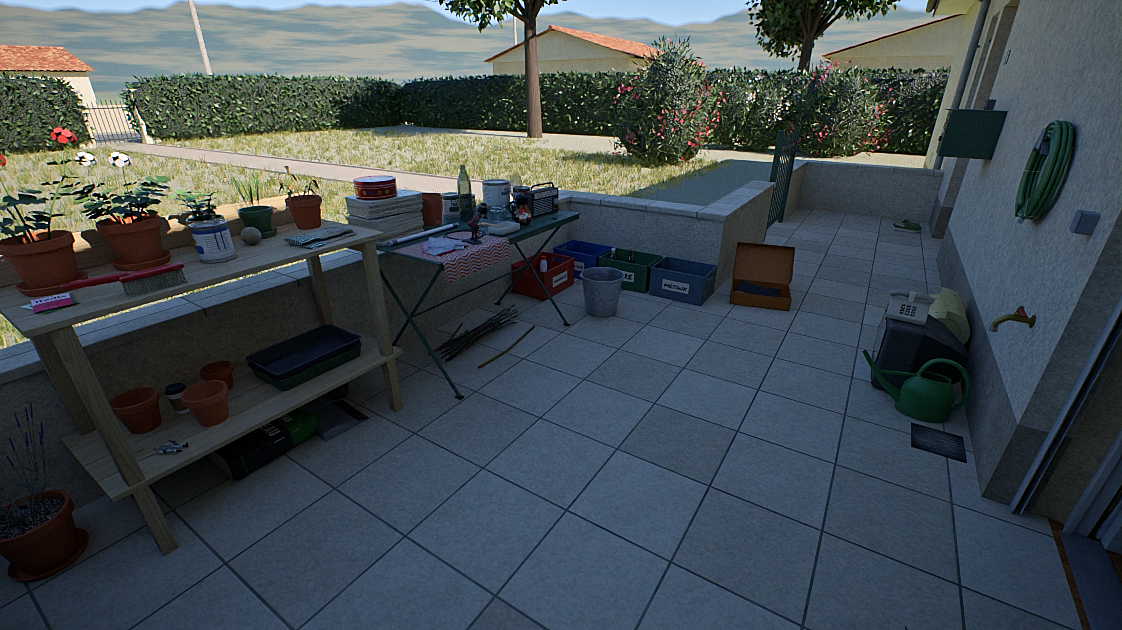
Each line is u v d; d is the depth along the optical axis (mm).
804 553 1580
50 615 1361
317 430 2099
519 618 1383
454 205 2742
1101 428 1525
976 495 1803
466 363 2699
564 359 2743
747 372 2619
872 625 1358
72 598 1411
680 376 2581
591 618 1384
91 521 1675
